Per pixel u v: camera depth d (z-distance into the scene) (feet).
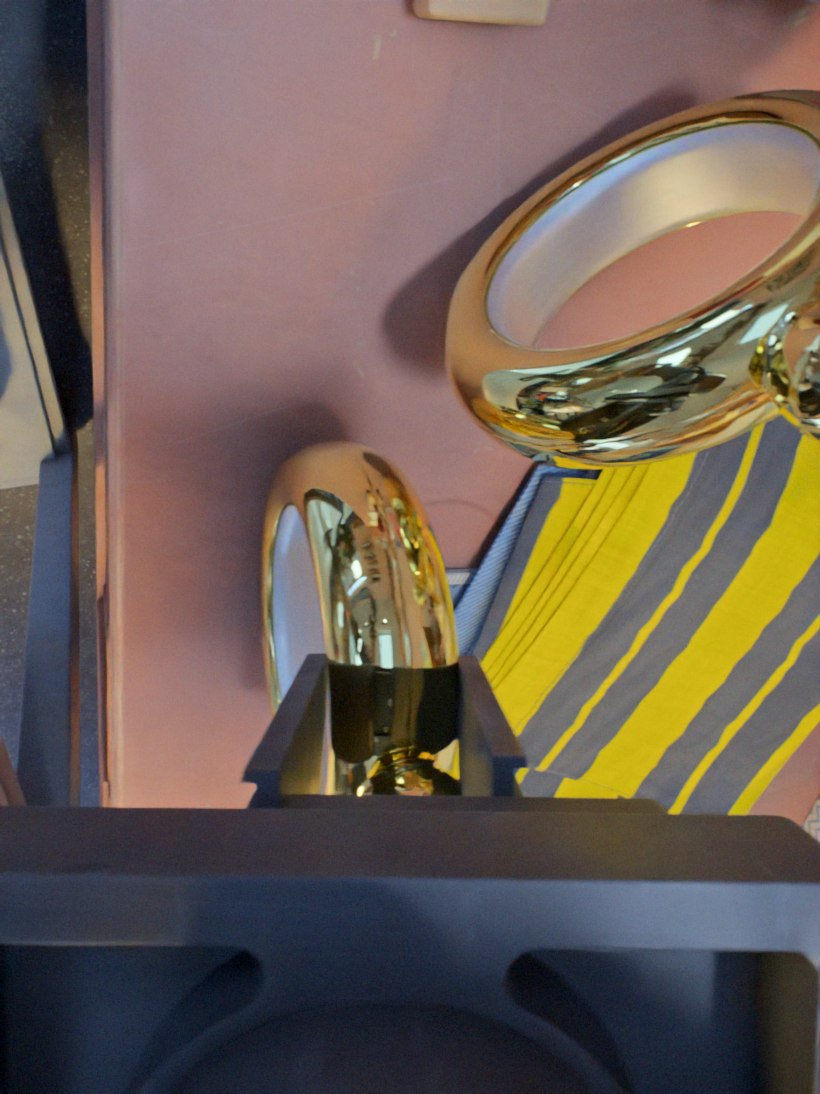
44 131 3.286
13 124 3.245
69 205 3.440
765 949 0.280
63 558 2.848
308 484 0.634
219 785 1.006
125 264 0.684
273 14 0.627
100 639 3.570
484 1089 0.243
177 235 0.684
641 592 0.954
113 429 0.755
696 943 0.279
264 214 0.696
